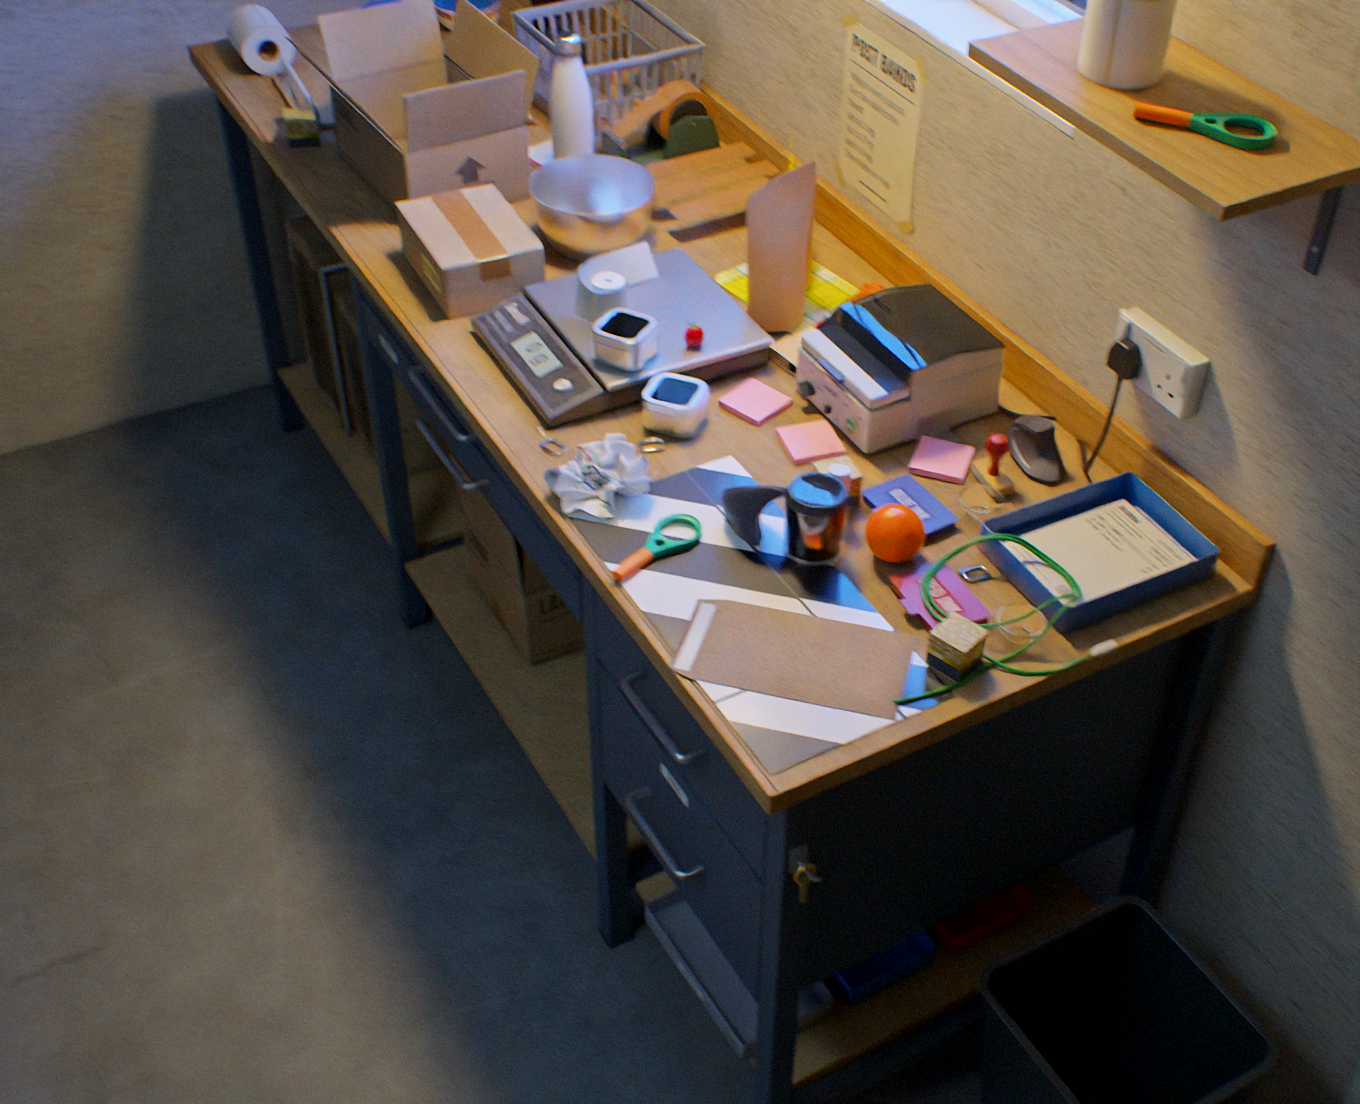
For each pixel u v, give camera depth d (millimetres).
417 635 3283
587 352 2370
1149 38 1805
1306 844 2242
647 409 2298
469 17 2816
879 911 2214
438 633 3291
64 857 2828
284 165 2844
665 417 2295
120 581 3356
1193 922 2537
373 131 2693
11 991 2625
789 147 2834
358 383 3322
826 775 1860
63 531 3463
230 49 3178
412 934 2747
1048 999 2381
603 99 2979
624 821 2563
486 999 2660
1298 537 2061
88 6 3196
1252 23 1856
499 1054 2586
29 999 2616
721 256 2693
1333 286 1879
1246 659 2225
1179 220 2061
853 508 2217
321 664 3208
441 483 3378
